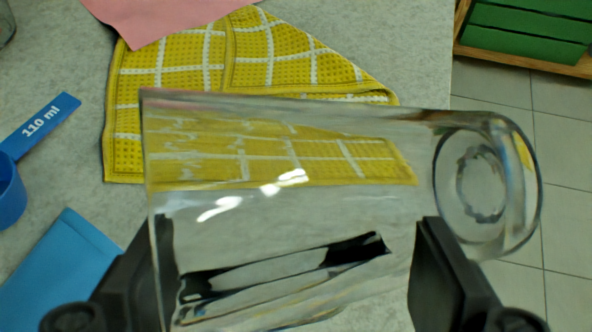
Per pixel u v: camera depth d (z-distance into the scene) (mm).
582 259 1408
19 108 470
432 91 508
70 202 418
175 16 542
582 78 1811
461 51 1716
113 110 471
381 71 520
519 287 1353
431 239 127
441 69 526
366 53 534
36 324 314
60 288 321
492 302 114
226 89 492
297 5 572
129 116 462
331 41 541
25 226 404
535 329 100
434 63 530
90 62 507
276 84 498
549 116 1700
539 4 1537
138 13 528
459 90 1747
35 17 540
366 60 528
